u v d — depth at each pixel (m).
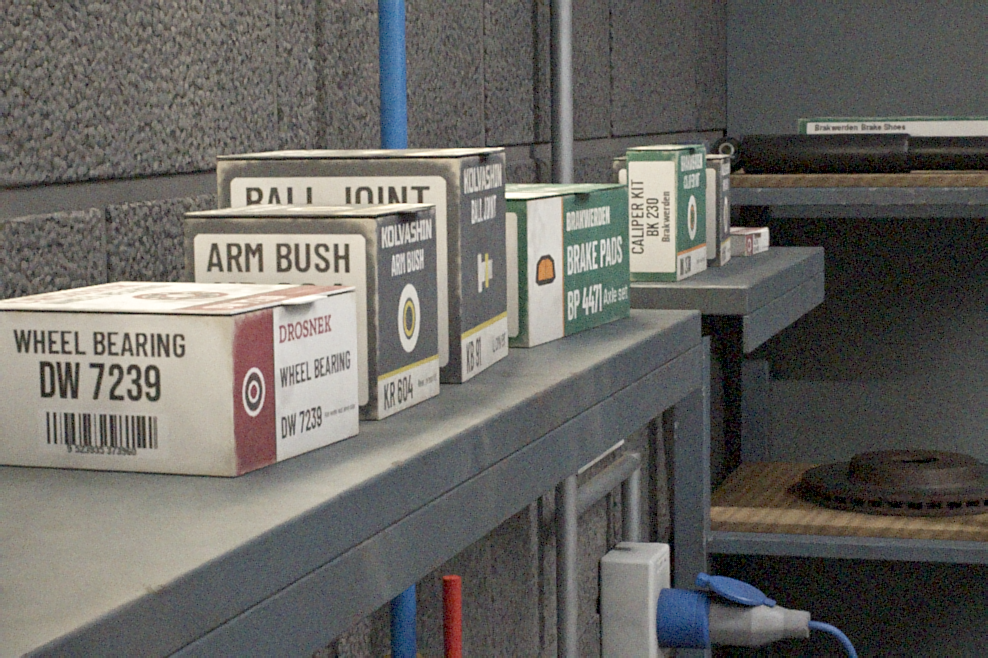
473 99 1.755
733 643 2.197
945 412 2.828
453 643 1.438
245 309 0.732
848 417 2.862
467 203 0.973
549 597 2.013
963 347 2.813
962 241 2.800
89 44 1.097
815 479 2.560
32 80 1.040
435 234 0.922
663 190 1.491
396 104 1.408
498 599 1.846
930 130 2.512
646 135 2.411
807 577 2.898
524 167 1.900
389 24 1.403
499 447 0.874
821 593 2.895
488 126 1.797
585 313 1.183
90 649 0.527
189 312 0.728
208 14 1.239
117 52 1.128
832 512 2.476
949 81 2.784
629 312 1.258
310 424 0.781
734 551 2.401
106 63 1.116
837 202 2.332
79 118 1.088
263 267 0.862
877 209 2.825
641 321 1.230
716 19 2.789
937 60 2.785
